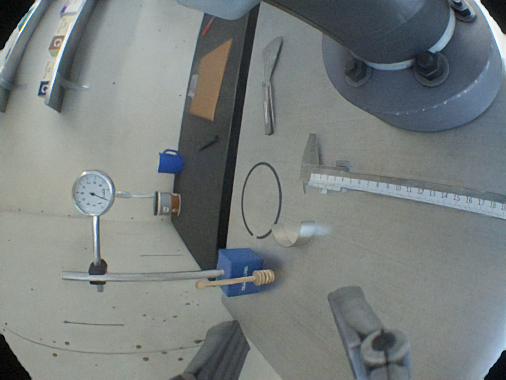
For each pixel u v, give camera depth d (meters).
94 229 0.247
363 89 0.152
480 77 0.076
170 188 1.041
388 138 0.181
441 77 0.098
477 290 0.102
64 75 0.657
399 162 0.172
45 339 0.208
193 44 0.975
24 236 0.509
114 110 0.860
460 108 0.102
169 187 1.038
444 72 0.095
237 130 0.543
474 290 0.105
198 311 0.433
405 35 0.093
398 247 0.167
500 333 0.065
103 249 0.620
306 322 0.250
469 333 0.096
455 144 0.129
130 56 0.844
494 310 0.083
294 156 0.296
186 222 0.774
